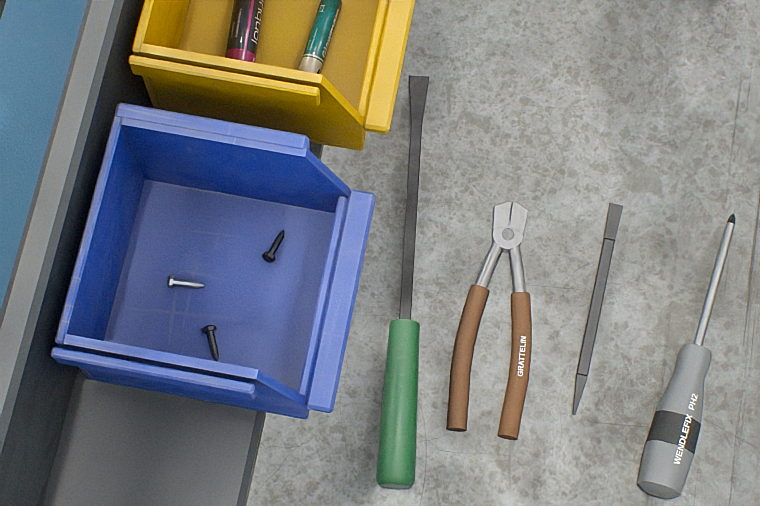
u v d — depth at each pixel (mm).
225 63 584
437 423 927
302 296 621
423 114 980
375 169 982
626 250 964
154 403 611
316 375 583
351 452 921
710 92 1000
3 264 960
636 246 965
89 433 607
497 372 938
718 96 999
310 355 586
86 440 606
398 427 896
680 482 892
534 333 946
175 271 624
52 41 1011
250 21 647
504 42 1012
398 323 920
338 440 924
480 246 965
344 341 588
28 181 978
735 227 969
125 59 599
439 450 922
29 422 553
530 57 1008
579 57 1008
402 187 978
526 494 913
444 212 972
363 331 946
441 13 1019
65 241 557
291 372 611
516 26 1016
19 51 1009
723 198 976
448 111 995
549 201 975
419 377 937
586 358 936
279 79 586
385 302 952
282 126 636
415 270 959
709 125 993
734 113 995
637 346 943
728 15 1019
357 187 978
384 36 631
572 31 1015
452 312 950
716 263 946
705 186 979
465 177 980
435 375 937
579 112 995
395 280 957
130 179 609
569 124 993
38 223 547
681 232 968
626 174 981
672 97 999
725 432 926
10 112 994
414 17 1018
